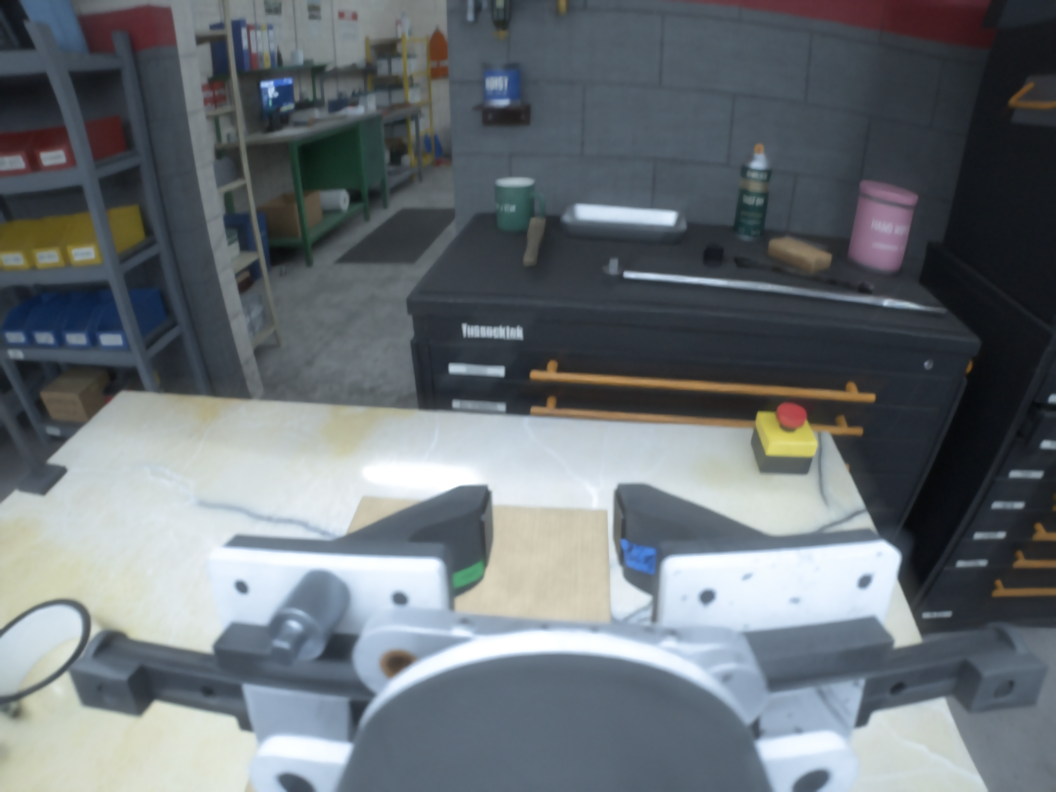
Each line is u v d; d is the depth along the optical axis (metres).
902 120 1.290
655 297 0.837
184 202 1.677
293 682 0.082
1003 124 0.836
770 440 0.683
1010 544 0.985
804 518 0.639
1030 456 0.859
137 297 1.821
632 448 0.759
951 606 1.109
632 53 1.323
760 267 0.953
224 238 1.941
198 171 1.722
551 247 1.033
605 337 0.848
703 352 0.841
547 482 0.702
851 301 0.830
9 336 1.707
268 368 2.537
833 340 0.796
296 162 3.334
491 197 1.586
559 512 0.653
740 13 1.221
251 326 2.521
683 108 1.385
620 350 0.856
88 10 1.331
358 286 3.378
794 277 0.931
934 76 1.204
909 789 0.356
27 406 1.878
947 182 1.354
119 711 0.078
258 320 2.580
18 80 1.327
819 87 1.291
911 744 0.387
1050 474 0.875
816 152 1.390
